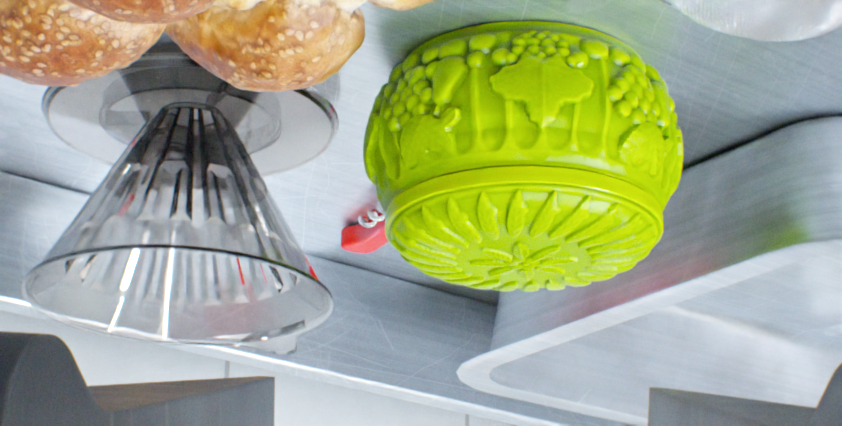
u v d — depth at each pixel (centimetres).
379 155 65.2
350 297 87.8
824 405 12.1
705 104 70.3
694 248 73.1
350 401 89.6
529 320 80.8
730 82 68.4
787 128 71.3
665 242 74.8
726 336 94.6
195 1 48.1
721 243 71.8
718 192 73.1
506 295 83.1
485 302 93.8
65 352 12.0
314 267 87.0
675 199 75.2
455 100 62.3
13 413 11.1
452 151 62.0
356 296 88.1
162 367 83.2
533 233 62.6
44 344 11.6
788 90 68.9
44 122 73.0
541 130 61.3
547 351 87.1
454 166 62.1
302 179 78.3
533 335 77.8
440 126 62.1
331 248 86.4
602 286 77.3
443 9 63.2
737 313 94.4
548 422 93.9
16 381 11.2
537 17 63.6
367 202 80.7
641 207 63.0
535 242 63.6
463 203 61.9
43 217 78.3
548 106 61.2
